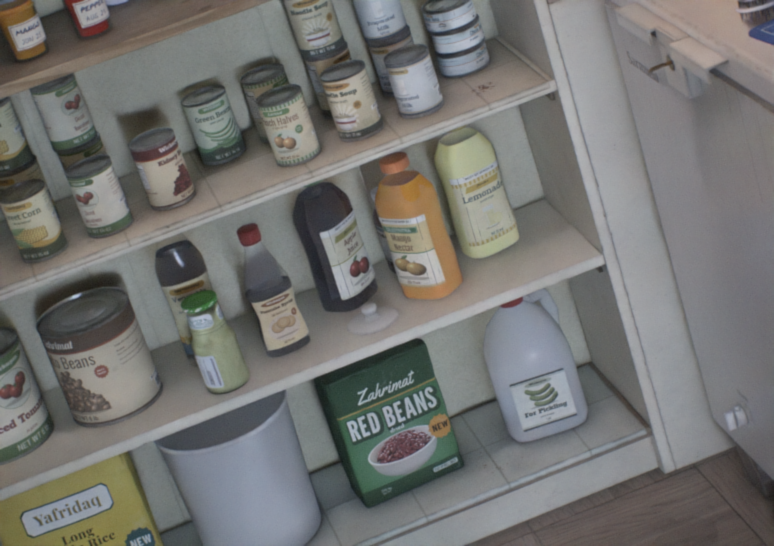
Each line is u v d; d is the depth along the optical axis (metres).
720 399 3.486
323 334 3.504
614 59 3.352
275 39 3.527
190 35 3.488
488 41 3.590
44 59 3.176
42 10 3.412
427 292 3.488
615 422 3.653
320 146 3.375
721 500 3.527
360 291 3.541
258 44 3.522
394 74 3.339
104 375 3.396
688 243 3.315
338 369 3.563
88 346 3.373
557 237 3.577
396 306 3.519
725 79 2.849
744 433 3.422
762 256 2.971
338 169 3.300
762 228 2.923
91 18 3.182
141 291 3.622
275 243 3.654
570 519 3.607
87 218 3.285
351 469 3.604
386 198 3.437
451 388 3.841
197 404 3.408
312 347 3.472
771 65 2.671
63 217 3.425
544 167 3.652
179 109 3.527
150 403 3.453
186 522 3.778
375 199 3.460
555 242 3.562
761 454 3.371
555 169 3.575
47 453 3.408
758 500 3.496
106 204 3.270
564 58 3.330
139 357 3.430
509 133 3.694
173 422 3.379
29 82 3.128
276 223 3.642
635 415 3.656
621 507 3.595
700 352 3.495
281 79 3.420
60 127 3.348
